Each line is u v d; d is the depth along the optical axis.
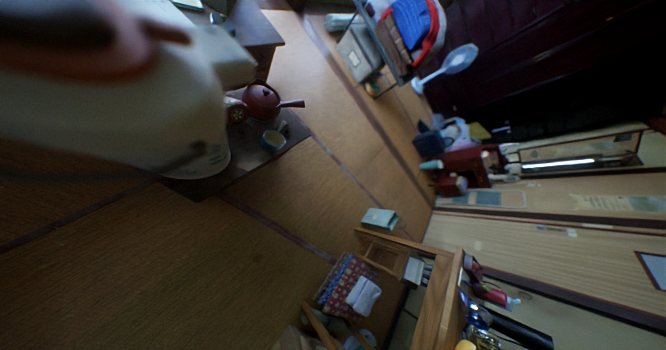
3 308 0.417
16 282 0.431
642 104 1.595
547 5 1.489
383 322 1.346
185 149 0.152
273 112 0.396
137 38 0.094
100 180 0.121
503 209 1.722
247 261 0.773
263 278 0.810
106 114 0.093
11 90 0.075
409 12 0.977
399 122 1.903
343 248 1.158
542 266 1.202
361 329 1.177
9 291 0.424
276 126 0.462
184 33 0.105
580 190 1.479
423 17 0.986
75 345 0.474
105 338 0.507
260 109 0.373
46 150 0.478
